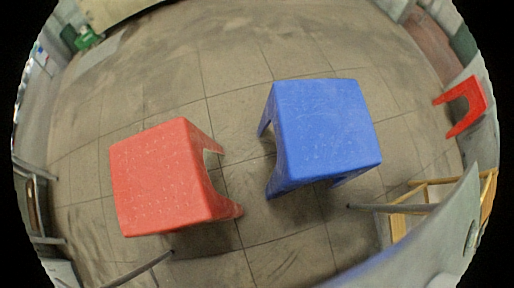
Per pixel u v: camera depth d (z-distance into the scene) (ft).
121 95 3.340
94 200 2.678
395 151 2.948
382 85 3.381
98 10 2.885
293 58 3.518
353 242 2.514
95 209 2.626
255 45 3.627
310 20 3.948
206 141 1.997
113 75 3.539
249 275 2.405
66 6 2.025
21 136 3.222
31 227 1.218
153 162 1.391
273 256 2.497
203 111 3.173
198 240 2.564
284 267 2.440
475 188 0.445
